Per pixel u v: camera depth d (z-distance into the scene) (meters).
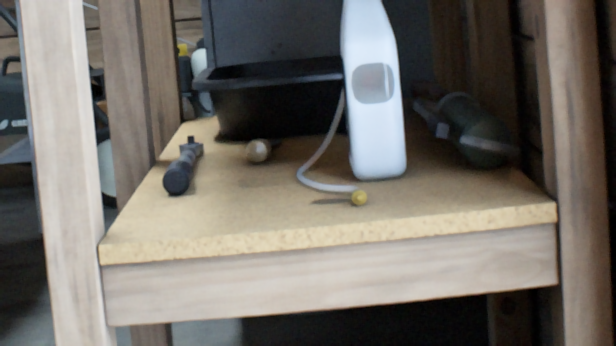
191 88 3.655
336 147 1.882
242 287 1.334
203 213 1.458
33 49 1.332
